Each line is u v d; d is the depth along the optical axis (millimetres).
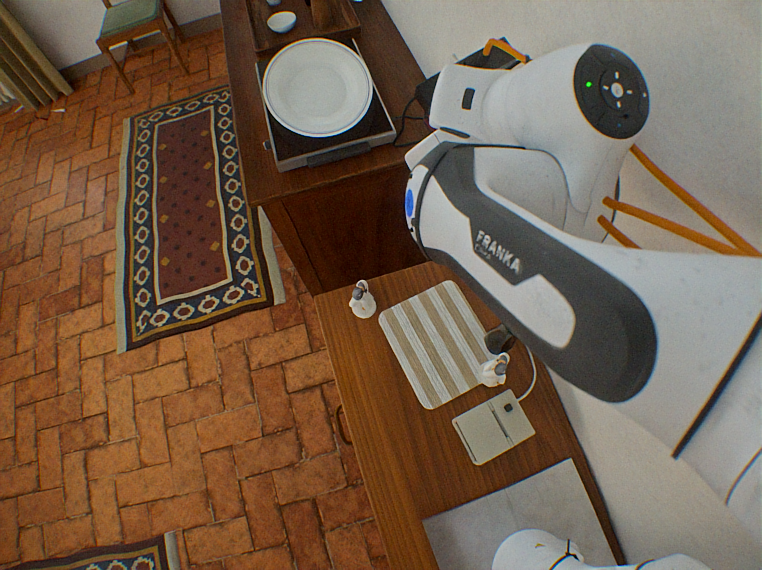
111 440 1497
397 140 901
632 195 429
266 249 1849
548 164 305
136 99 2340
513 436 680
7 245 1919
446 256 290
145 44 2513
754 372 124
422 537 679
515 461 729
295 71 939
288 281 1777
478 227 245
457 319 845
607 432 624
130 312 1728
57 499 1388
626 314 156
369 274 1400
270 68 919
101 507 1384
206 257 1833
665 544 511
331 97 897
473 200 253
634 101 258
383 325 844
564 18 435
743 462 123
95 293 1779
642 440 529
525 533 649
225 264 1815
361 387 797
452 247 278
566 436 744
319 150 842
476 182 275
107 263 1846
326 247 1151
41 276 1830
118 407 1555
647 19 323
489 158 297
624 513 620
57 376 1612
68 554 1298
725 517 382
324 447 1488
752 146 268
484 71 373
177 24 2415
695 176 335
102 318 1725
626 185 434
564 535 655
